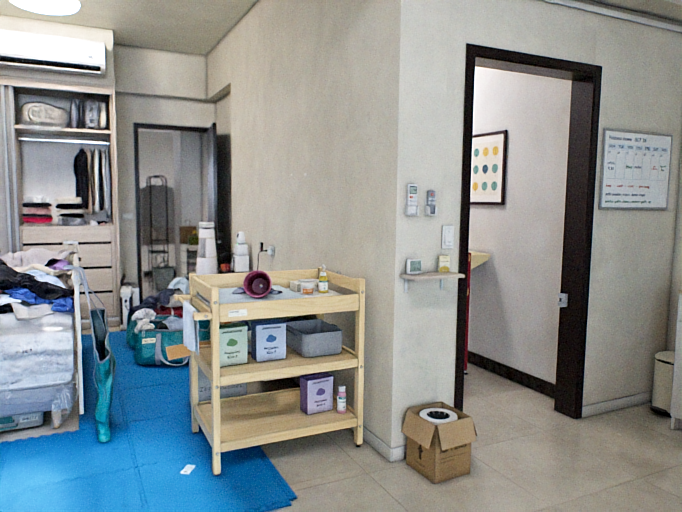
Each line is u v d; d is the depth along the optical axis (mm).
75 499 2419
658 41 3417
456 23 2745
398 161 2675
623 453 2949
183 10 4784
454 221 2859
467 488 2571
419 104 2696
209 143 6162
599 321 3429
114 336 5240
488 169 4265
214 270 5307
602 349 3467
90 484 2546
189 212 7435
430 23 2679
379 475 2682
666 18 3413
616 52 3264
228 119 6034
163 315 4848
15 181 5182
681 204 3630
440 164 2785
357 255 3089
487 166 4275
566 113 3590
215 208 5825
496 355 4273
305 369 2791
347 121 3145
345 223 3213
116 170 5511
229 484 2562
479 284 4425
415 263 2712
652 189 3511
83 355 4604
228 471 2683
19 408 3022
